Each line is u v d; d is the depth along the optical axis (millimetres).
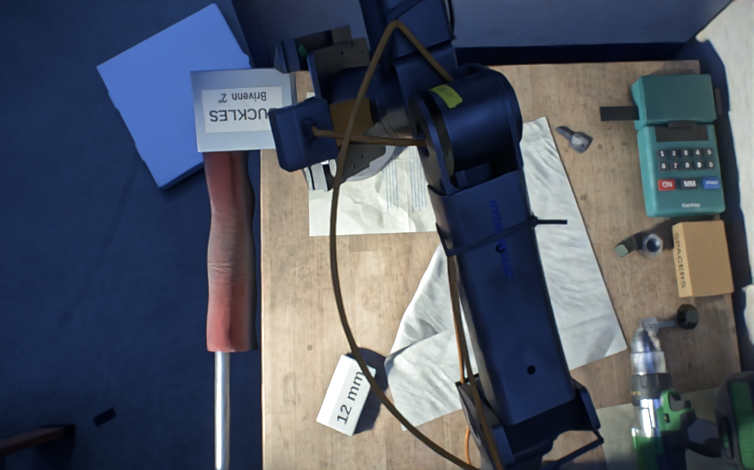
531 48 1002
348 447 853
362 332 881
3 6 1893
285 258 894
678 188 900
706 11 914
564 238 915
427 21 429
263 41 937
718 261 883
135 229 1793
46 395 1704
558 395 444
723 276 880
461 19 903
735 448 682
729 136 936
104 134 1837
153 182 1819
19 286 1751
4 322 1732
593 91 959
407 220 911
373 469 849
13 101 1842
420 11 425
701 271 880
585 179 934
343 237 903
